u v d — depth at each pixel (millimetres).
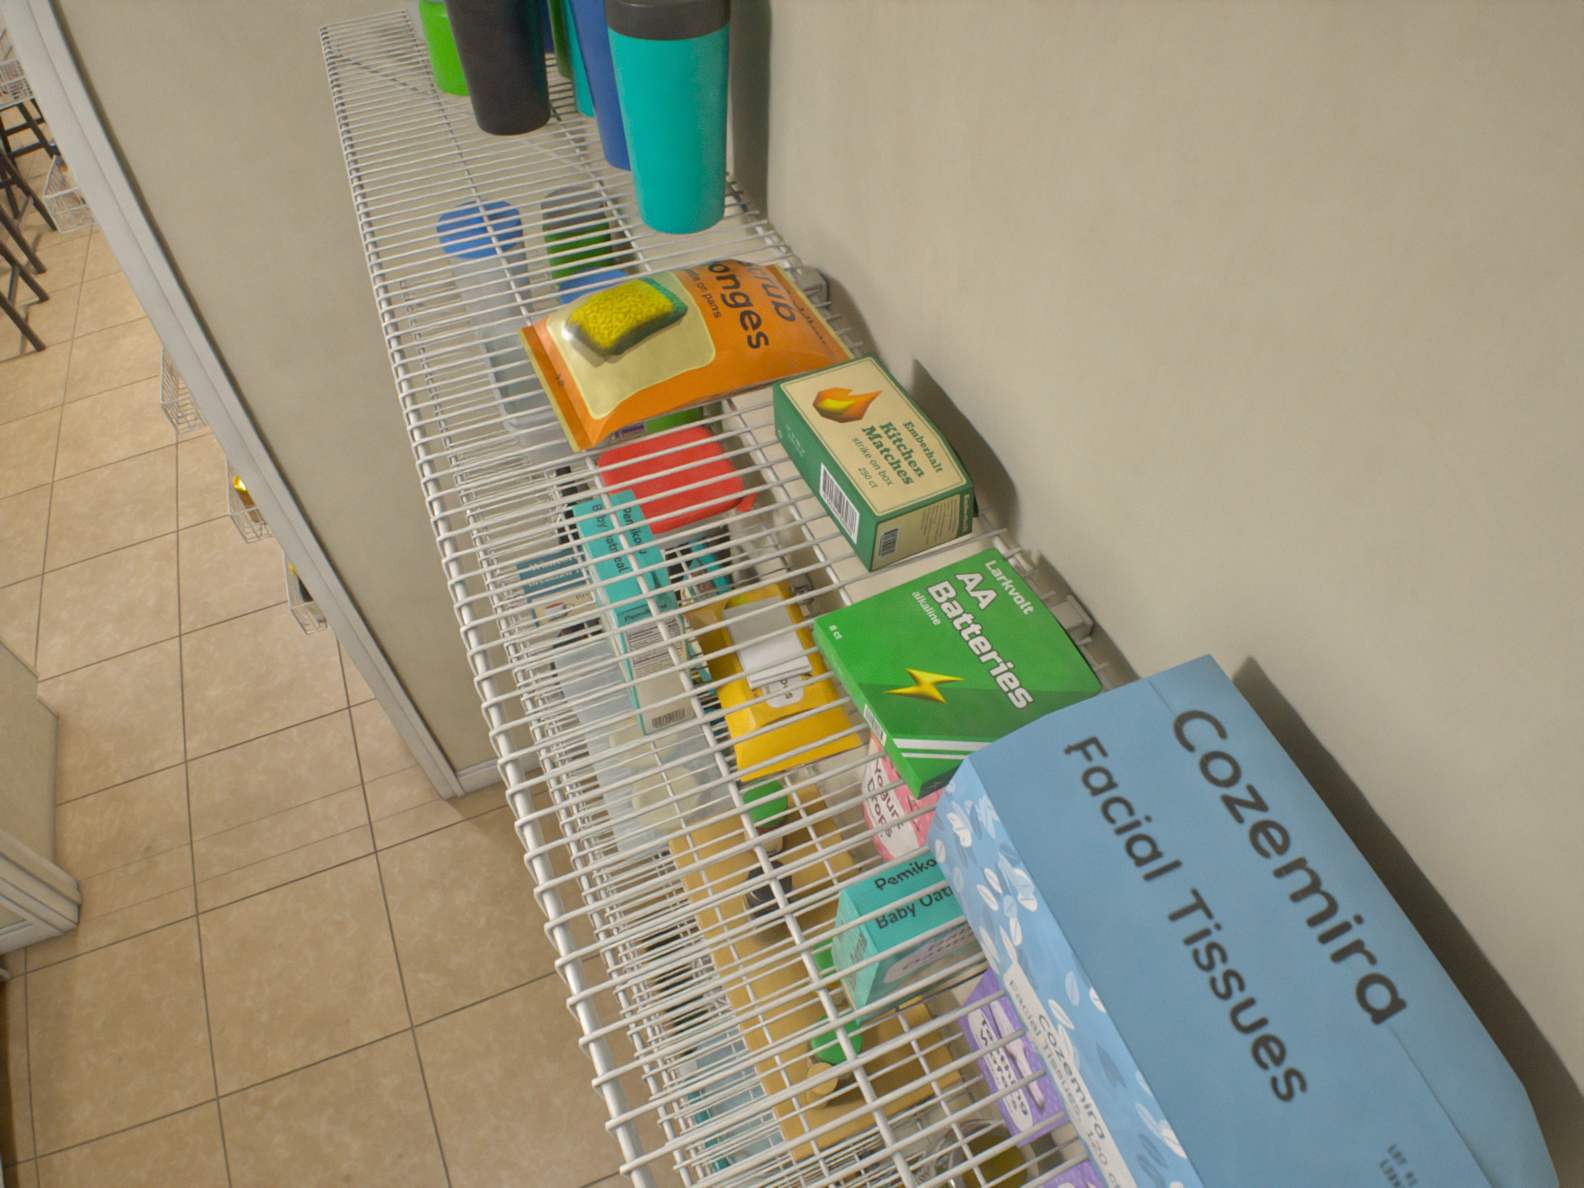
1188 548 387
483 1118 1890
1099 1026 285
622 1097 359
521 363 590
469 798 2339
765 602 824
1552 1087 282
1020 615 453
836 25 514
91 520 2881
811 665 798
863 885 555
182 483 2989
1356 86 247
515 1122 1888
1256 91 280
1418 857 317
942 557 616
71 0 858
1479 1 204
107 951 2051
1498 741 273
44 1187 1719
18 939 2007
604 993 2061
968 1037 660
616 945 702
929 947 569
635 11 547
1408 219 248
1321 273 282
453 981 2062
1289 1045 271
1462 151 225
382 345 1358
